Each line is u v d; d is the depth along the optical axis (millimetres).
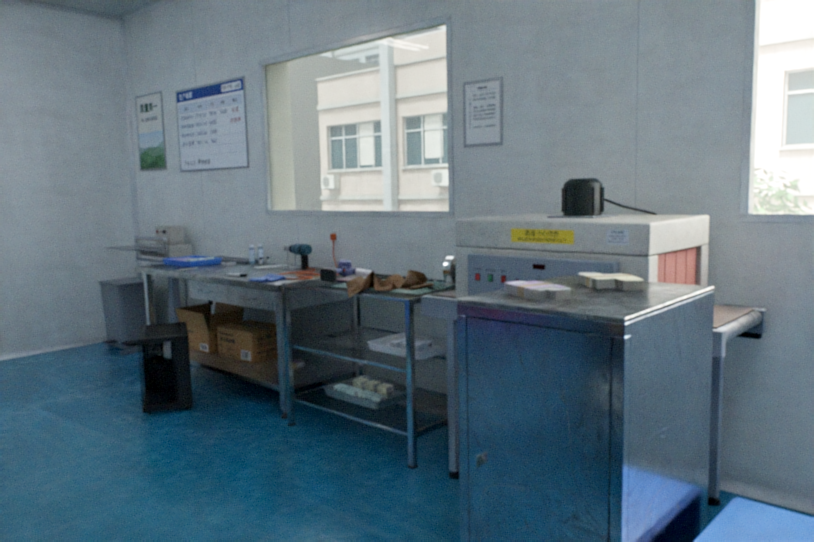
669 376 1659
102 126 5685
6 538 2477
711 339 1871
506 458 1704
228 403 4002
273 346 4307
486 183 3402
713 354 2113
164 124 5467
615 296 1736
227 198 4970
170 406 3847
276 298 3637
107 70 5686
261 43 4509
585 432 1545
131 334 5484
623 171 2914
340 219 4164
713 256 2699
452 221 3574
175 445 3354
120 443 3398
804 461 2555
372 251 4004
